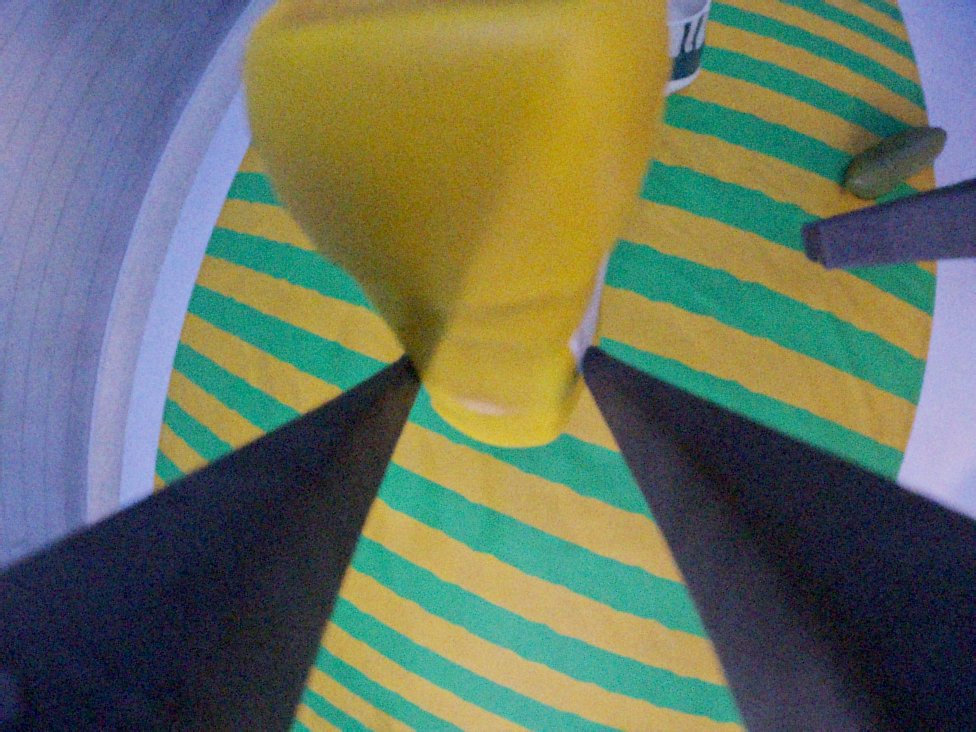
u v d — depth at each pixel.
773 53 0.255
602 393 0.086
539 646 0.288
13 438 0.383
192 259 0.448
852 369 0.233
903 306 0.218
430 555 0.321
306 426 0.057
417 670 0.317
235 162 0.439
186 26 0.430
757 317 0.259
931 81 0.193
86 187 0.414
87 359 0.503
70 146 0.360
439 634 0.313
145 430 0.461
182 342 0.439
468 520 0.313
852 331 0.234
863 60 0.222
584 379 0.105
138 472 0.466
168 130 0.505
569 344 0.064
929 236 0.051
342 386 0.356
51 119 0.310
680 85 0.256
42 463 0.440
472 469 0.315
